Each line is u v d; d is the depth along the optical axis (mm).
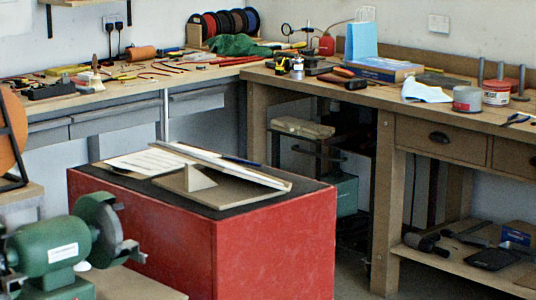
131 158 2931
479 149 3776
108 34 4954
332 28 5036
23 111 2789
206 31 5130
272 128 4733
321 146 5323
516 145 3637
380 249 4311
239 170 2477
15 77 4596
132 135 5233
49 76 4614
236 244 2468
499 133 3618
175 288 2606
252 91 4680
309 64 4478
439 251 4134
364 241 4586
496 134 3630
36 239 2291
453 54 4484
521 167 3646
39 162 4904
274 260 2575
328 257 2715
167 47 5219
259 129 4770
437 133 3903
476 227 4475
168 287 2517
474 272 3996
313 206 2617
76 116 4191
